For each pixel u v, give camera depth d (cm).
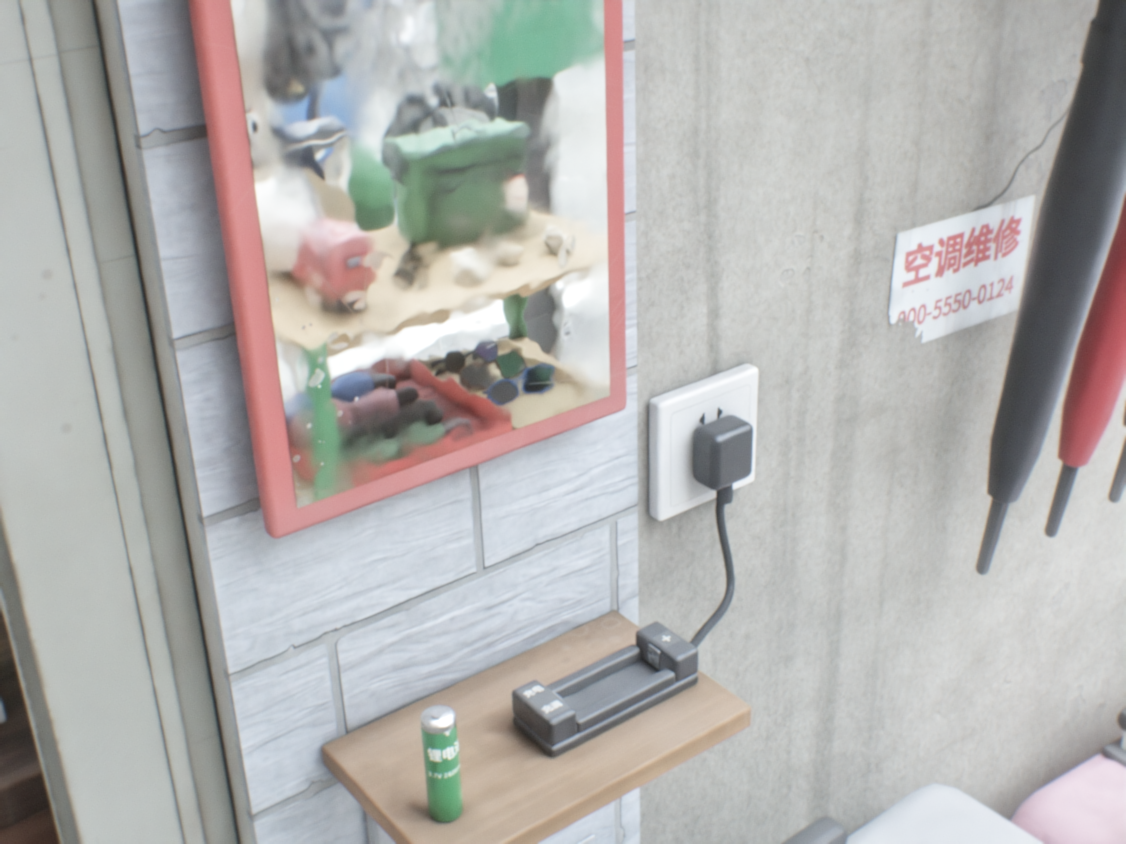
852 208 93.4
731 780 108.0
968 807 111.2
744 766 108.4
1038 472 119.6
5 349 64.6
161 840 79.7
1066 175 90.8
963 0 92.9
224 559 73.2
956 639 121.0
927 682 120.6
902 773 123.4
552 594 88.9
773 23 83.4
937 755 126.1
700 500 92.5
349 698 81.7
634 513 90.9
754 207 87.8
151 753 77.2
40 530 68.7
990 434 113.1
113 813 77.1
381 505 78.2
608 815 100.2
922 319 102.0
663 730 81.8
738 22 81.7
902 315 100.4
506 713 83.5
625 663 85.5
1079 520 126.8
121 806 77.3
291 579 76.2
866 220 94.7
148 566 73.1
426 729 72.9
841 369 98.6
